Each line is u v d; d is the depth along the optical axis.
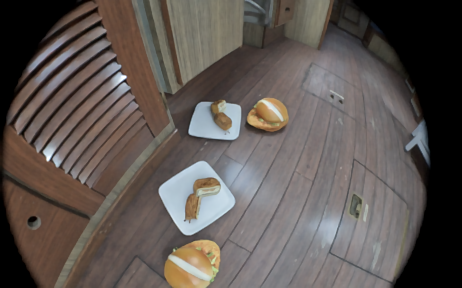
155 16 0.213
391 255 0.292
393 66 1.096
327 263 0.338
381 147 0.498
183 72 0.359
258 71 0.711
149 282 0.343
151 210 0.436
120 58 0.207
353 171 0.457
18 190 0.123
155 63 0.328
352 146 0.503
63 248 0.242
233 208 0.431
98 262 0.359
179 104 0.515
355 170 0.458
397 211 0.362
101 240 0.378
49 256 0.201
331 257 0.344
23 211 0.136
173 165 0.496
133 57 0.227
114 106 0.260
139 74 0.262
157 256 0.377
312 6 0.636
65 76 0.141
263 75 0.696
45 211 0.185
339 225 0.384
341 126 0.548
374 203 0.395
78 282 0.316
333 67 0.788
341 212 0.400
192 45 0.325
